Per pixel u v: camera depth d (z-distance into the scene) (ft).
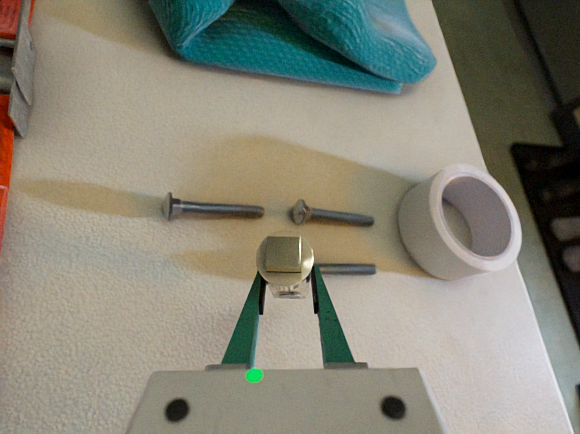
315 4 1.015
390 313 1.009
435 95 1.401
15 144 0.836
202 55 1.043
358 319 0.970
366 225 1.068
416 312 1.037
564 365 4.304
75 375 0.725
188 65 1.070
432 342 1.021
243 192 0.987
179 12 0.945
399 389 0.321
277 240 0.490
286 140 1.094
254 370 0.344
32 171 0.828
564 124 5.825
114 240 0.836
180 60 1.066
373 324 0.980
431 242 1.006
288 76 1.144
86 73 0.954
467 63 5.778
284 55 1.109
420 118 1.327
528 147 5.501
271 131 1.087
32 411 0.684
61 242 0.798
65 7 1.001
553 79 6.286
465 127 1.395
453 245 0.971
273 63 1.105
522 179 5.155
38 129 0.865
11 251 0.761
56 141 0.869
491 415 1.003
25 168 0.826
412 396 0.315
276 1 1.161
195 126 1.008
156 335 0.797
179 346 0.805
